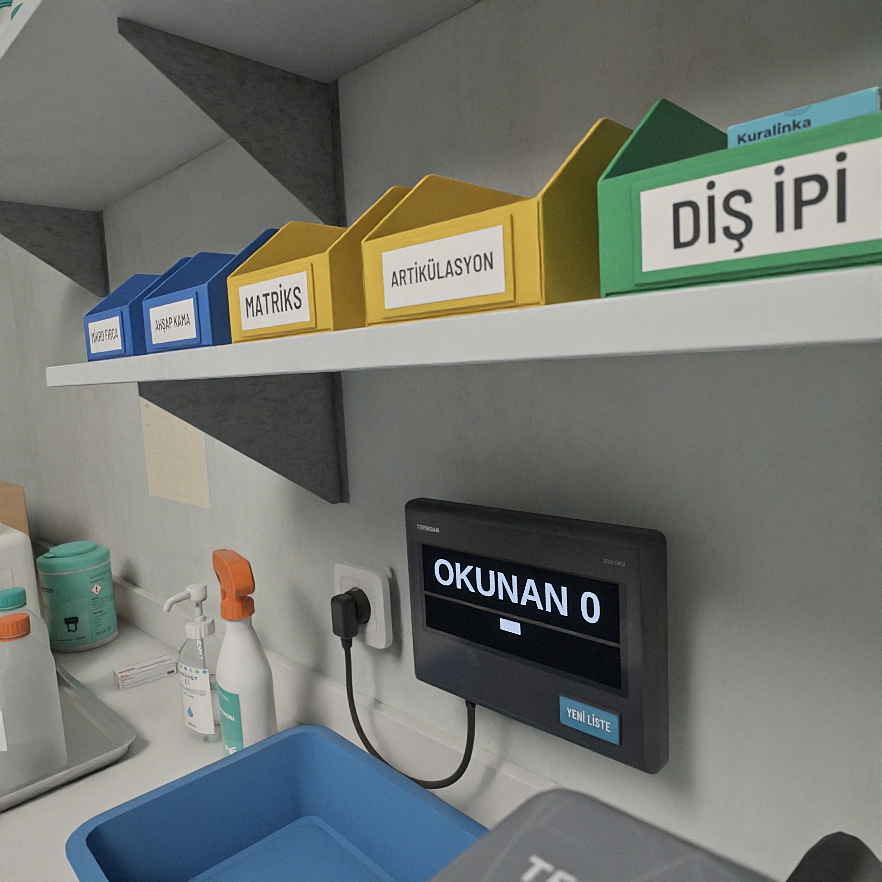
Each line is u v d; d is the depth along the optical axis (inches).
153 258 40.41
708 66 17.00
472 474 24.27
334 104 27.12
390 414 27.00
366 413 28.04
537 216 10.01
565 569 18.80
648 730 17.56
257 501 35.04
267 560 35.02
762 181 7.71
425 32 23.44
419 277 11.73
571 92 19.78
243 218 32.94
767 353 16.82
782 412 16.73
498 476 23.43
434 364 10.24
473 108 22.37
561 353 8.59
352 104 26.50
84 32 22.02
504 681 20.89
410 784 22.14
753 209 7.82
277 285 14.80
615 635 17.89
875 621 15.79
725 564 18.18
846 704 16.43
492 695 21.32
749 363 17.15
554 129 20.32
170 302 18.55
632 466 19.80
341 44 23.96
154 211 39.63
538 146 20.78
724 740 18.74
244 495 35.92
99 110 28.47
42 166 35.24
